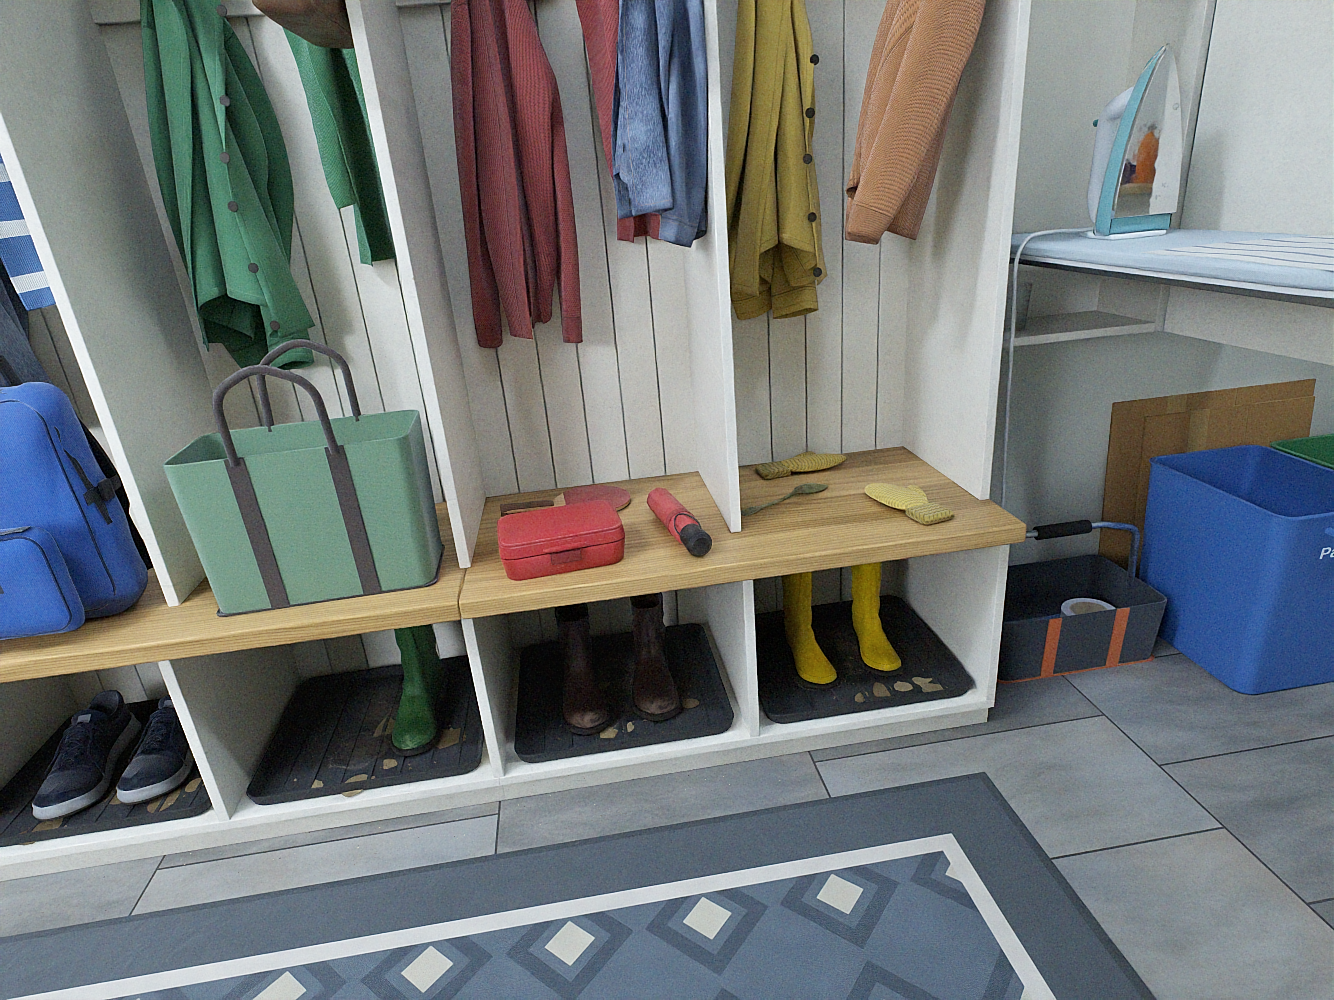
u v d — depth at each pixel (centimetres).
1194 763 140.6
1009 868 122.0
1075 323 158.7
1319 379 185.9
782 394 167.0
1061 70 151.1
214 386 150.2
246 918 124.6
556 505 154.0
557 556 126.6
